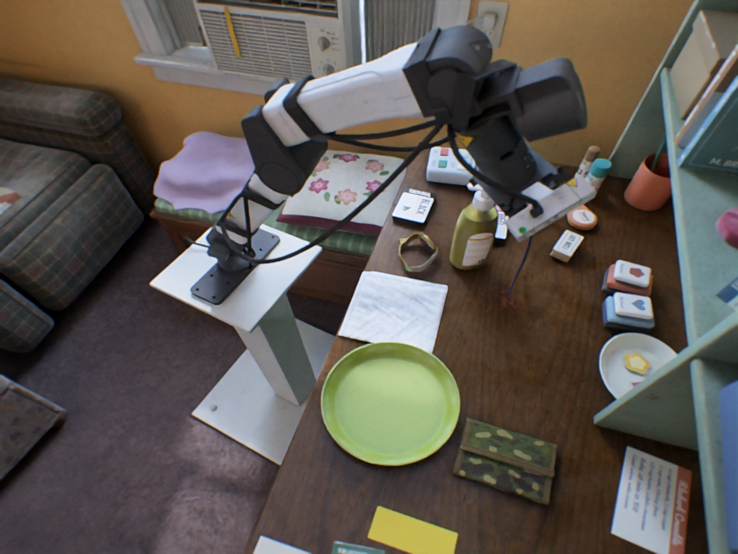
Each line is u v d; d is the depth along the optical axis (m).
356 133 1.498
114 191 1.638
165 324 1.681
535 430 0.692
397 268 0.886
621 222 0.952
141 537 1.262
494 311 0.823
